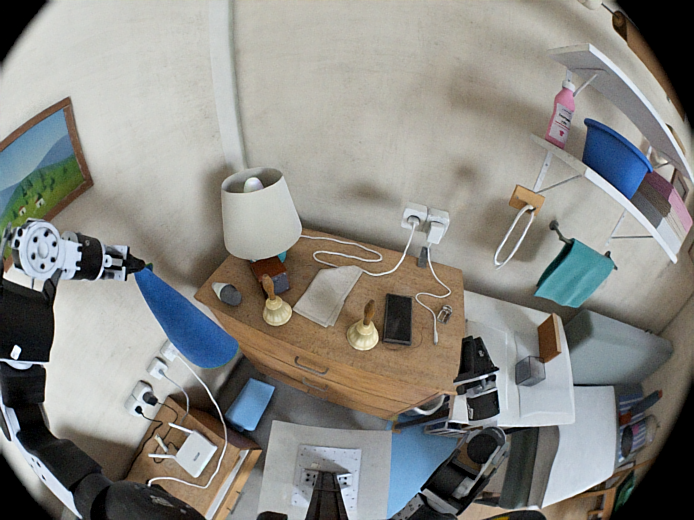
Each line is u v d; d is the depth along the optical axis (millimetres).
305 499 436
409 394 565
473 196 650
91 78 175
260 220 527
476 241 753
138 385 522
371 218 880
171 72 389
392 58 458
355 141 691
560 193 471
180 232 673
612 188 149
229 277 679
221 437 602
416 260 749
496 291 857
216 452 548
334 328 562
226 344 470
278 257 630
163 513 50
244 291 641
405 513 168
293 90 624
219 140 708
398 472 778
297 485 481
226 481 567
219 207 835
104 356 401
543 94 317
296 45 501
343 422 1019
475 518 428
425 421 646
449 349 506
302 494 450
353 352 513
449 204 710
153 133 443
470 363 276
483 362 305
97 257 163
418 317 583
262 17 434
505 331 616
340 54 495
